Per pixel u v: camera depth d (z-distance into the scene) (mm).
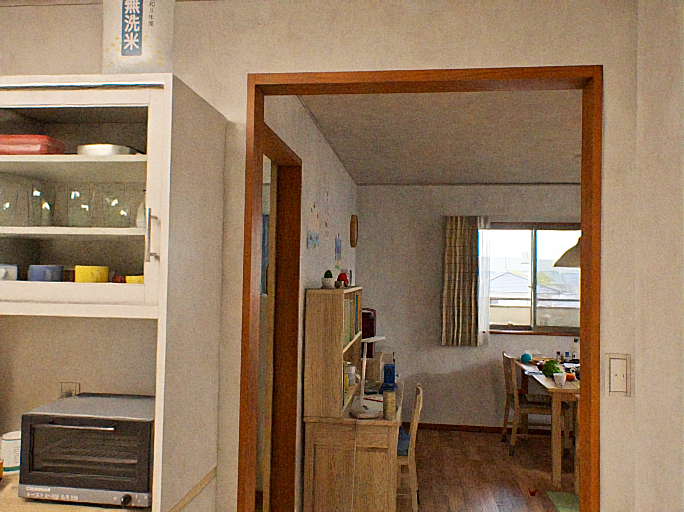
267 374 2996
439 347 5768
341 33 1858
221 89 1901
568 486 4295
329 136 3881
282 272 3022
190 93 1593
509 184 5721
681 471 1423
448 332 5657
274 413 3007
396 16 1839
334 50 1860
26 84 1523
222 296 1882
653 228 1605
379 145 4126
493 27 1801
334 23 1862
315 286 3567
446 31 1818
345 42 1856
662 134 1559
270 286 3007
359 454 3195
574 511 3831
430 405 5763
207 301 1746
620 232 1739
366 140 3978
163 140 1473
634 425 1720
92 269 1580
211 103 1904
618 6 1758
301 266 3119
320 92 1949
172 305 1495
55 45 1976
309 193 3318
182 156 1544
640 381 1681
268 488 2978
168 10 1665
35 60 1983
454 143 4021
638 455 1691
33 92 1543
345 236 5043
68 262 1924
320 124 3570
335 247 4399
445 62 1816
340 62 1856
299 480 3163
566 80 1790
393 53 1836
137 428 1494
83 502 1550
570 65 1763
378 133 3772
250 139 1876
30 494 1536
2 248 1762
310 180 3343
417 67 1826
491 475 4487
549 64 1778
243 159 1886
